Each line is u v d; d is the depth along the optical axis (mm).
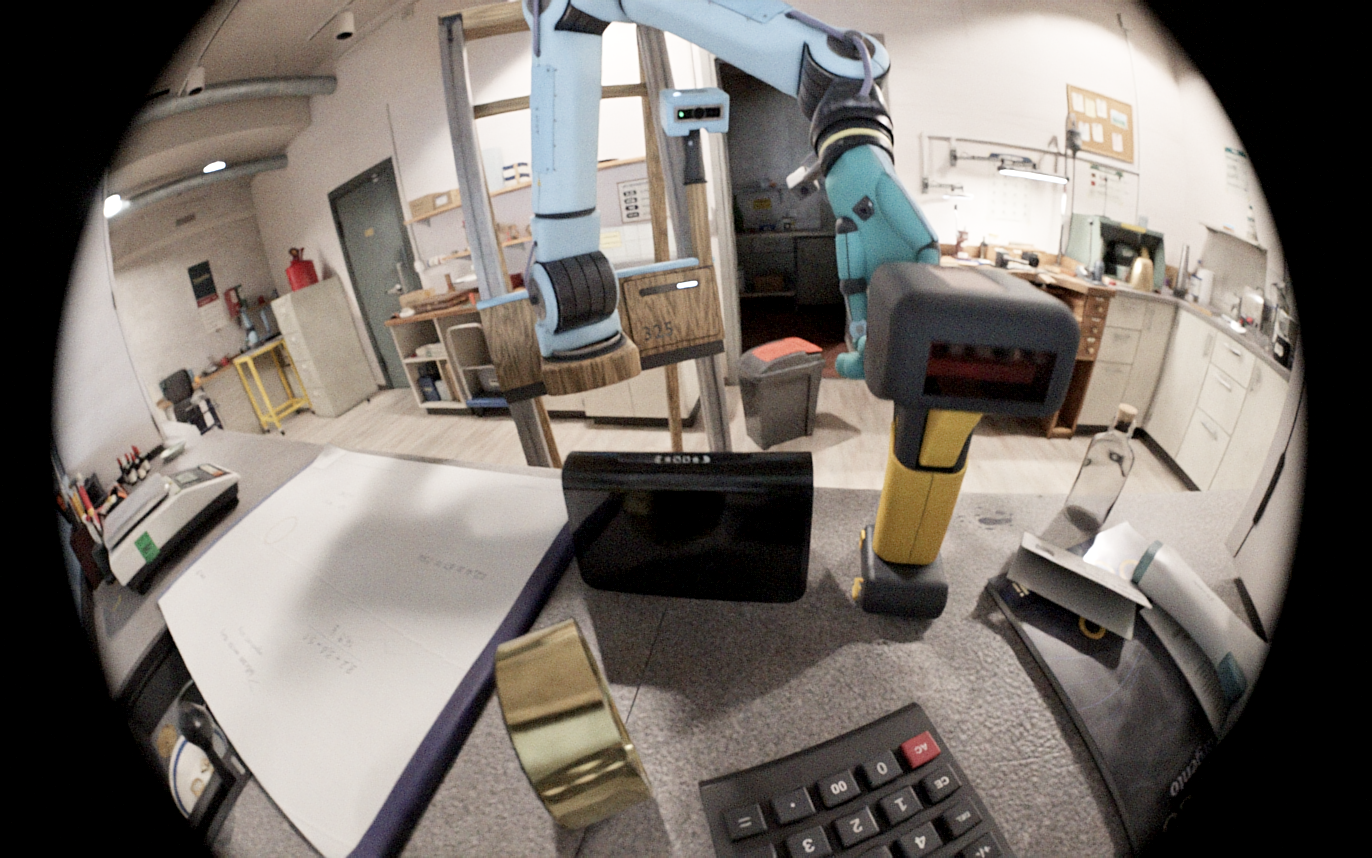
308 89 2054
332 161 2694
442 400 3069
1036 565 216
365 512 361
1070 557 204
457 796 150
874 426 2239
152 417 650
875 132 244
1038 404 122
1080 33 1073
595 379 641
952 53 1488
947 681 178
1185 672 109
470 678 206
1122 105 1188
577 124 448
